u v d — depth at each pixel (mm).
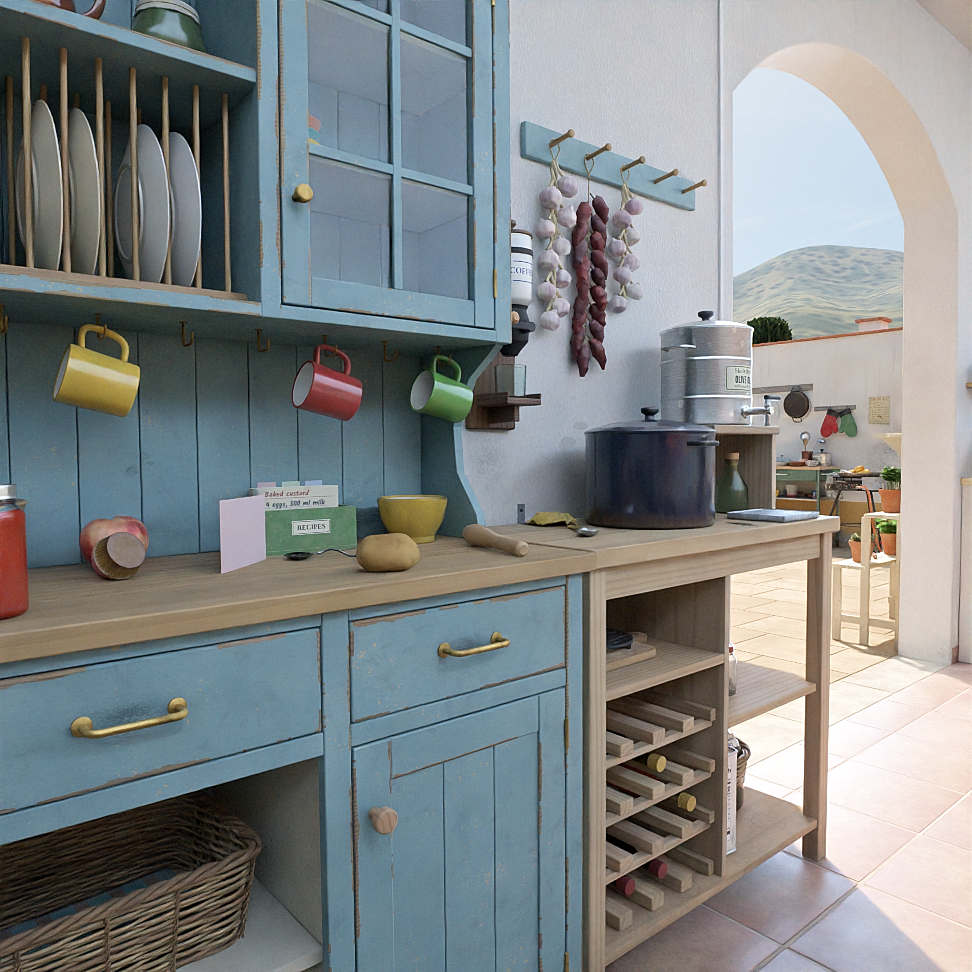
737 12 2350
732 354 1894
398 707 1065
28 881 1164
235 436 1353
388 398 1554
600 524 1702
